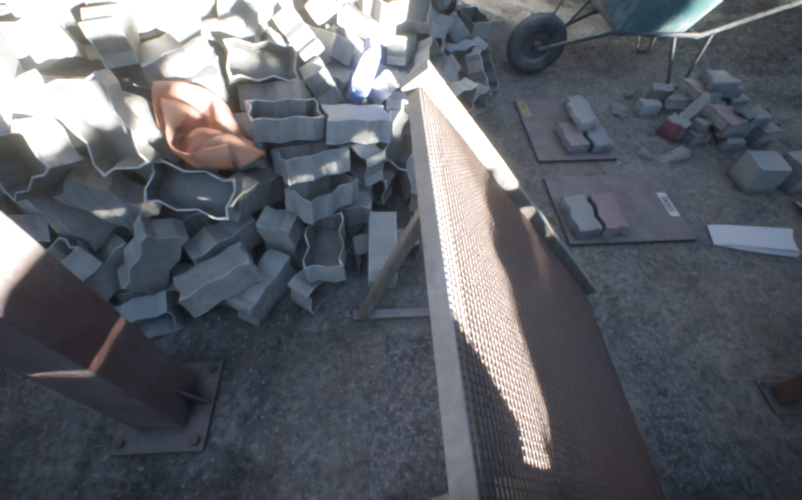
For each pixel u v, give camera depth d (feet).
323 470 4.094
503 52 9.623
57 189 4.303
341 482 4.028
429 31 7.593
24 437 4.279
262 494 3.962
